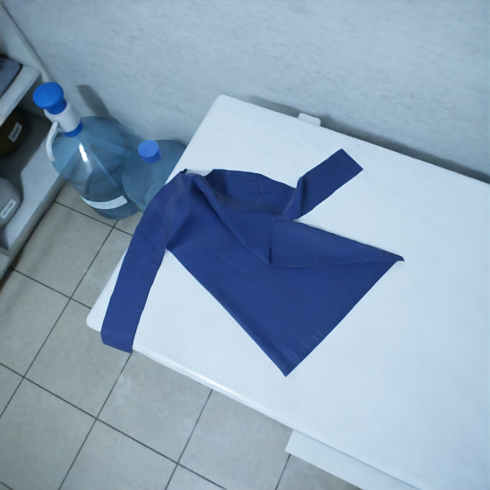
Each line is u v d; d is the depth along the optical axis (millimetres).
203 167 806
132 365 1514
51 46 1279
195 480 1365
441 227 731
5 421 1470
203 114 1256
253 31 873
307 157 799
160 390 1476
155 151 1251
